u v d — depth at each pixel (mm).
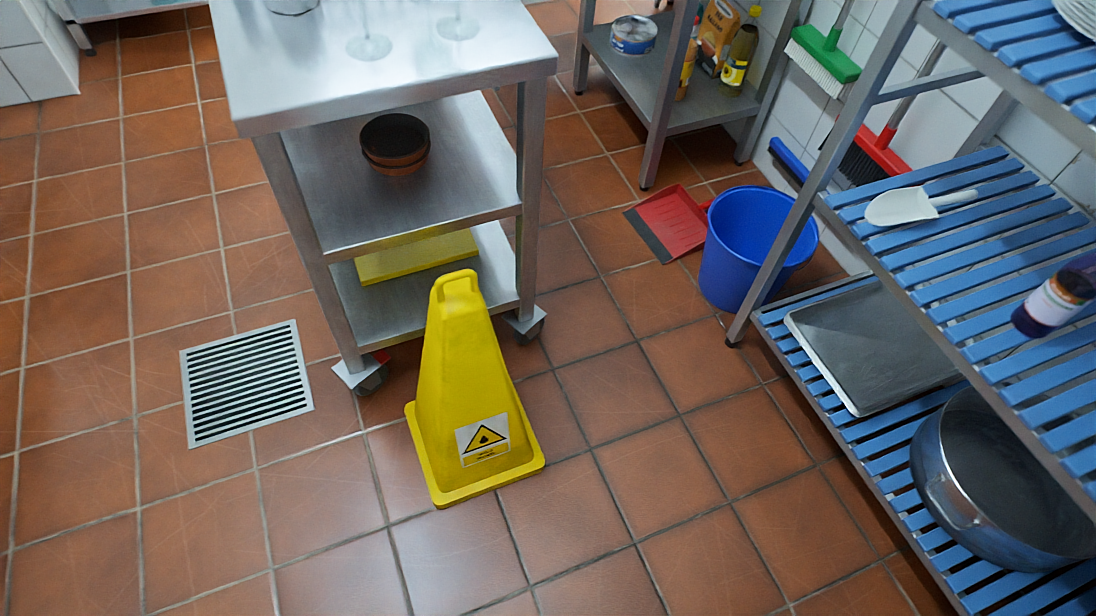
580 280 1892
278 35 1006
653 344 1772
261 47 985
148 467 1501
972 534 1242
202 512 1447
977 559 1470
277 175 1002
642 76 2064
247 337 1725
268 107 903
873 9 1606
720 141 2294
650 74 2073
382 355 1596
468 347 1135
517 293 1553
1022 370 1040
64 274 1813
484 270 1590
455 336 1101
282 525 1439
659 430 1621
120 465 1501
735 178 2184
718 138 2303
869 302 1618
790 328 1549
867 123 1725
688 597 1392
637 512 1495
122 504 1449
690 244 1990
